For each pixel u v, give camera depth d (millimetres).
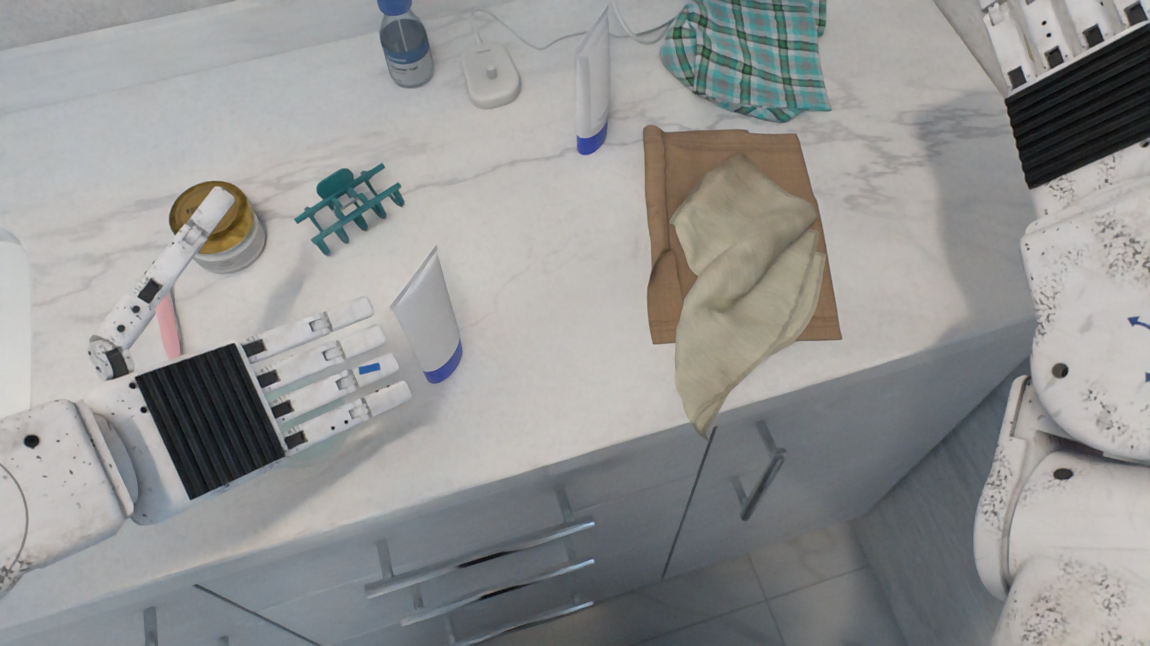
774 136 779
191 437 460
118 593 595
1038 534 375
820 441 899
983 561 395
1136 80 410
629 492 843
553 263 719
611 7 864
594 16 858
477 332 688
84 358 680
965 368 829
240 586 725
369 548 743
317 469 634
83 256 726
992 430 979
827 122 790
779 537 1316
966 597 1145
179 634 790
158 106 806
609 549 1031
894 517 1296
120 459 425
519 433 647
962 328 686
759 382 665
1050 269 380
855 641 1381
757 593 1418
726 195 741
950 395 899
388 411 656
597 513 874
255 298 705
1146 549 341
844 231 732
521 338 685
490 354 679
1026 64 467
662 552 1143
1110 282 358
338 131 790
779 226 686
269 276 715
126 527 615
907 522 1258
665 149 752
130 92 815
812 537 1461
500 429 648
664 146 754
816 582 1425
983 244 724
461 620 1123
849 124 788
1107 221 365
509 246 727
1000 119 790
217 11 781
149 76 814
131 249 729
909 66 822
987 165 764
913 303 698
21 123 797
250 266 720
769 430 807
